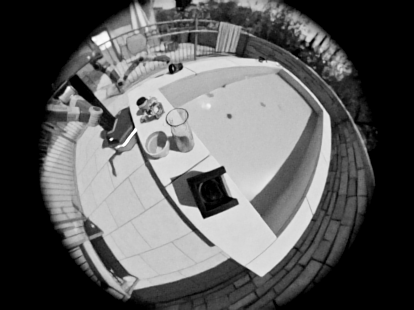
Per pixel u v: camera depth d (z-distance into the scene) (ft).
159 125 1.596
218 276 1.811
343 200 0.985
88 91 0.928
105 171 2.749
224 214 1.260
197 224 1.192
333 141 3.113
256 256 0.987
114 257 1.434
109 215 2.198
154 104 1.371
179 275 1.725
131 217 2.400
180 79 2.111
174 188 1.325
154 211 2.616
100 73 5.671
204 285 1.569
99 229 1.782
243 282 1.320
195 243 2.384
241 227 1.200
